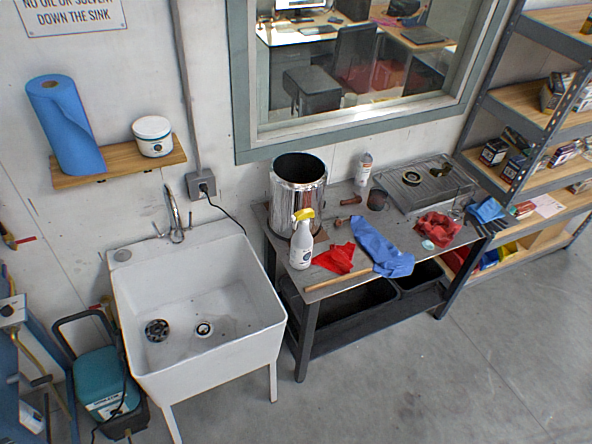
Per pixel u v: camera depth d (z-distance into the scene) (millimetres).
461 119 2082
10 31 1011
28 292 1605
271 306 1620
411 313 2279
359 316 2067
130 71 1203
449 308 2586
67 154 1151
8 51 1038
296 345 2333
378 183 1958
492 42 1785
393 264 1624
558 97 1781
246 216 1864
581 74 1537
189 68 1275
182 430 1977
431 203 1903
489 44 1785
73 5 1031
